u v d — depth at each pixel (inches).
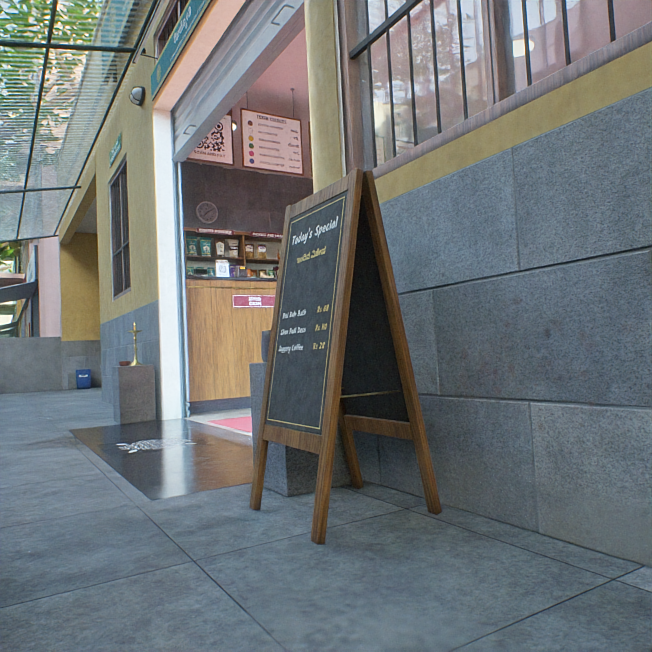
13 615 38.96
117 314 221.24
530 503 50.80
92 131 266.40
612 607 35.73
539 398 49.75
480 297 55.56
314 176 84.20
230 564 46.49
